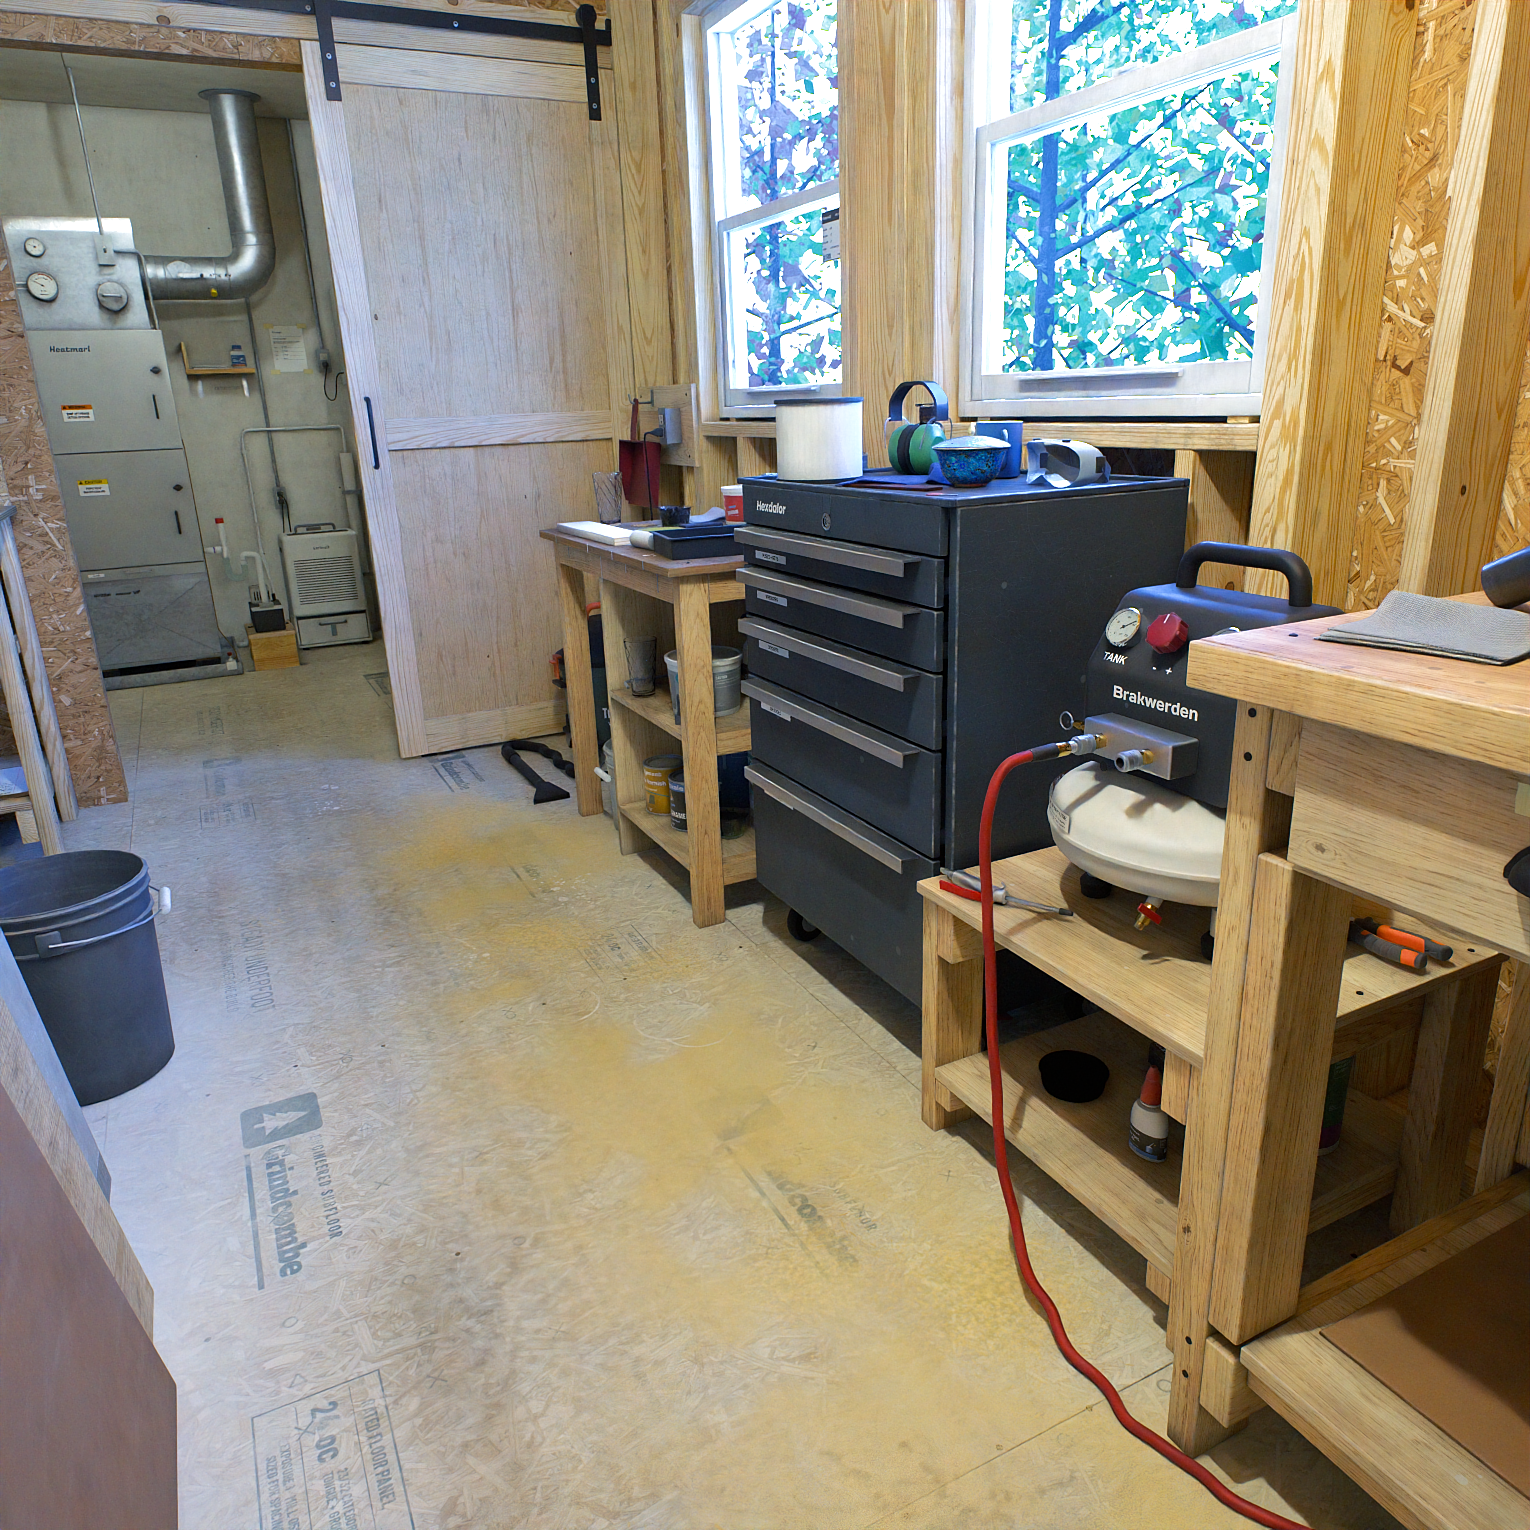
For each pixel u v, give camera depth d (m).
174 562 4.938
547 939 2.460
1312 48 1.483
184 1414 1.321
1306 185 1.524
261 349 5.452
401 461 3.519
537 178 3.486
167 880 2.854
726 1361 1.367
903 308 2.381
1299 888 0.979
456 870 2.851
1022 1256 1.421
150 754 3.935
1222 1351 1.148
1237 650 0.931
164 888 2.040
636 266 3.697
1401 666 0.858
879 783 1.841
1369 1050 1.702
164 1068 2.027
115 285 4.595
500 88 3.357
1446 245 1.374
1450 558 1.482
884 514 1.700
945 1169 1.690
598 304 3.668
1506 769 0.749
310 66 3.128
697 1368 1.359
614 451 3.799
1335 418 1.615
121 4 2.940
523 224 3.502
